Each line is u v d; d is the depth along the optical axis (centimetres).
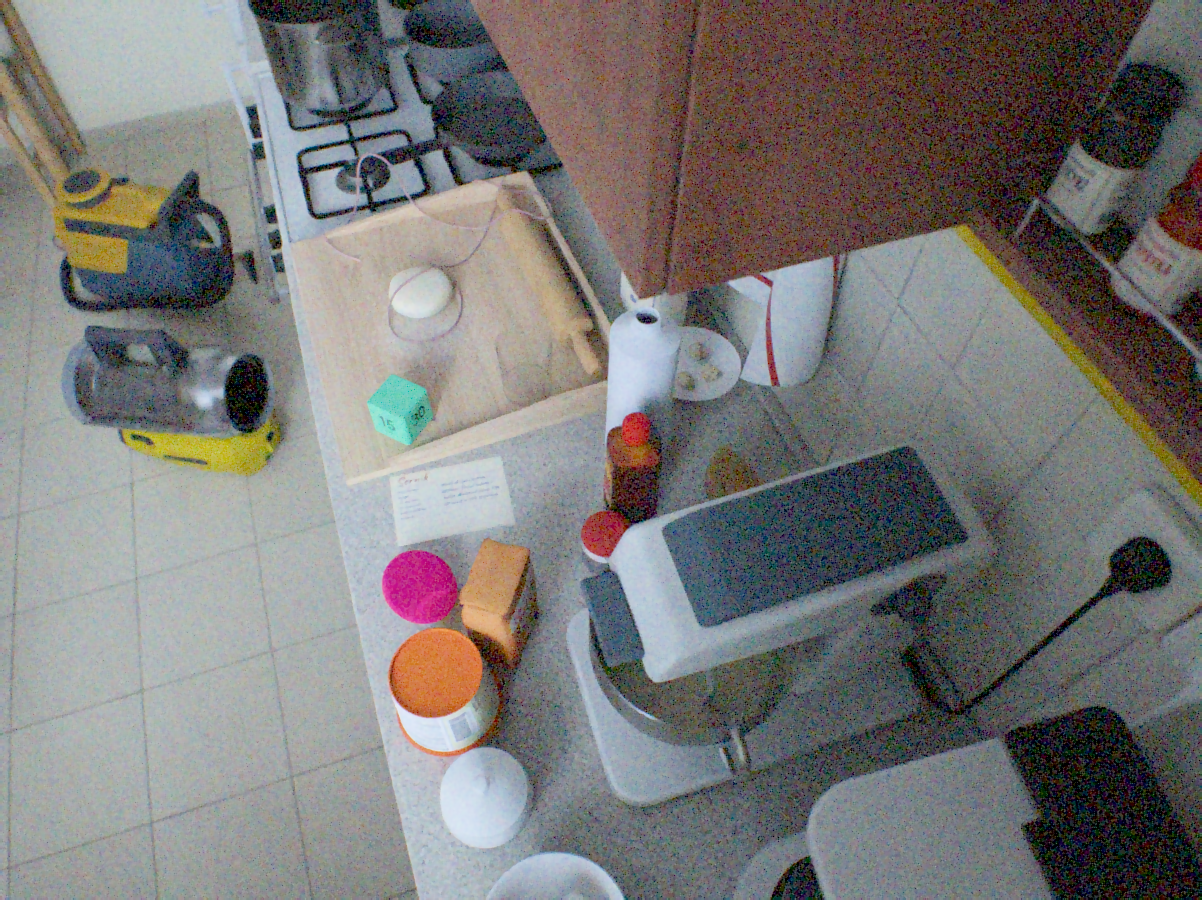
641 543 65.2
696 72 38.9
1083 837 50.3
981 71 45.2
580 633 88.4
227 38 285.5
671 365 90.0
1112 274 46.4
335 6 153.0
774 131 43.6
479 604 77.6
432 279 118.5
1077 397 60.0
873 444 90.1
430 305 116.7
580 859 72.9
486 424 104.5
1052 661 70.8
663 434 101.2
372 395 102.3
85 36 266.9
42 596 190.0
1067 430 62.2
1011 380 66.4
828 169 47.4
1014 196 52.2
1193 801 58.8
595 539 92.3
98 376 189.3
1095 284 47.5
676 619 61.3
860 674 85.1
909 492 64.6
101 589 191.7
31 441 216.3
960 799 53.6
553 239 125.6
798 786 82.8
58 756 168.5
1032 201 47.2
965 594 81.0
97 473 210.7
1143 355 44.2
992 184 53.9
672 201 45.4
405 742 84.7
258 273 255.6
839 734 82.6
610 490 95.3
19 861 156.0
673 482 104.3
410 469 104.6
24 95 274.0
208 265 240.8
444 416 107.9
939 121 47.3
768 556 62.2
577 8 46.6
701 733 67.9
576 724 86.2
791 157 45.6
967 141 49.6
